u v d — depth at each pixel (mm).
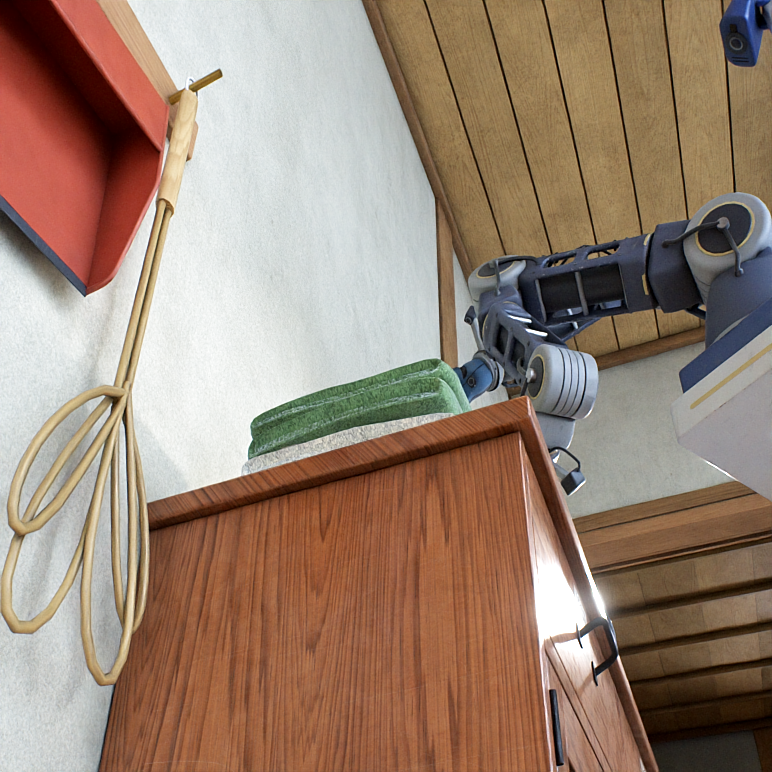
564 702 672
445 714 619
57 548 728
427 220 2513
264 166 1356
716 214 1088
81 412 795
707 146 2602
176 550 818
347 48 2006
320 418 887
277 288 1309
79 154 842
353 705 653
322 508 770
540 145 2606
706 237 1080
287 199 1426
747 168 2656
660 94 2479
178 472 935
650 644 5024
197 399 1007
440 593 674
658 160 2639
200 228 1100
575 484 964
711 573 4437
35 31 820
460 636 647
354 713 649
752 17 1374
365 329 1706
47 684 686
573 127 2560
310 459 791
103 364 842
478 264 2948
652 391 3117
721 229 1065
